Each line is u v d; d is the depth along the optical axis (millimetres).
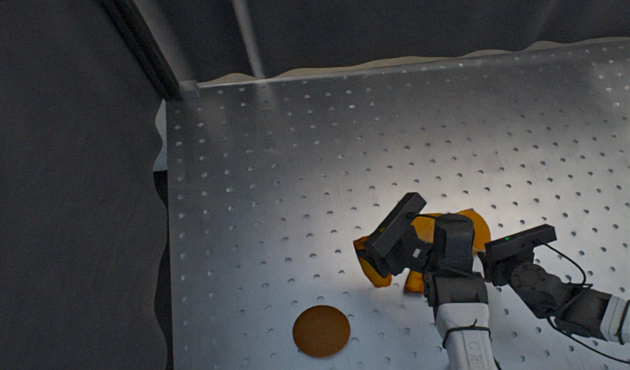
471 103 1296
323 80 1310
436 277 733
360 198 1144
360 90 1293
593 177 1212
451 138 1240
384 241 746
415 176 1181
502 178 1194
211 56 1203
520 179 1196
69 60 801
